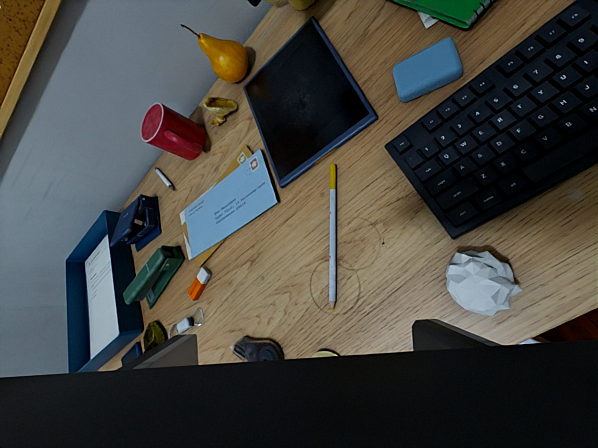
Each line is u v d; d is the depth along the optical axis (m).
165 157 0.661
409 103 0.341
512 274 0.240
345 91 0.388
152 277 0.533
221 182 0.511
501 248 0.264
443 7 0.312
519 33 0.287
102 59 0.495
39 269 0.821
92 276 0.751
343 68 0.397
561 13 0.254
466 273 0.244
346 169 0.375
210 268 0.497
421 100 0.334
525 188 0.250
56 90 0.500
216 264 0.490
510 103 0.265
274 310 0.401
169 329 0.534
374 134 0.361
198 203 0.538
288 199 0.423
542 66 0.252
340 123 0.383
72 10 0.430
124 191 0.739
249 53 0.545
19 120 0.511
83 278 0.784
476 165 0.275
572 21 0.245
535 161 0.247
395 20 0.373
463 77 0.311
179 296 0.534
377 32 0.386
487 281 0.232
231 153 0.522
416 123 0.312
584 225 0.235
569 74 0.241
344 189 0.371
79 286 0.763
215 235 0.494
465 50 0.315
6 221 0.655
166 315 0.547
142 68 0.533
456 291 0.249
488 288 0.232
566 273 0.236
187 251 0.535
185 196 0.583
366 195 0.352
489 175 0.264
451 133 0.286
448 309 0.280
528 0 0.288
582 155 0.230
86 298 0.758
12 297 0.863
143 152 0.674
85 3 0.430
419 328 0.089
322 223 0.382
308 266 0.382
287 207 0.422
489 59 0.299
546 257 0.245
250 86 0.510
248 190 0.465
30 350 0.977
